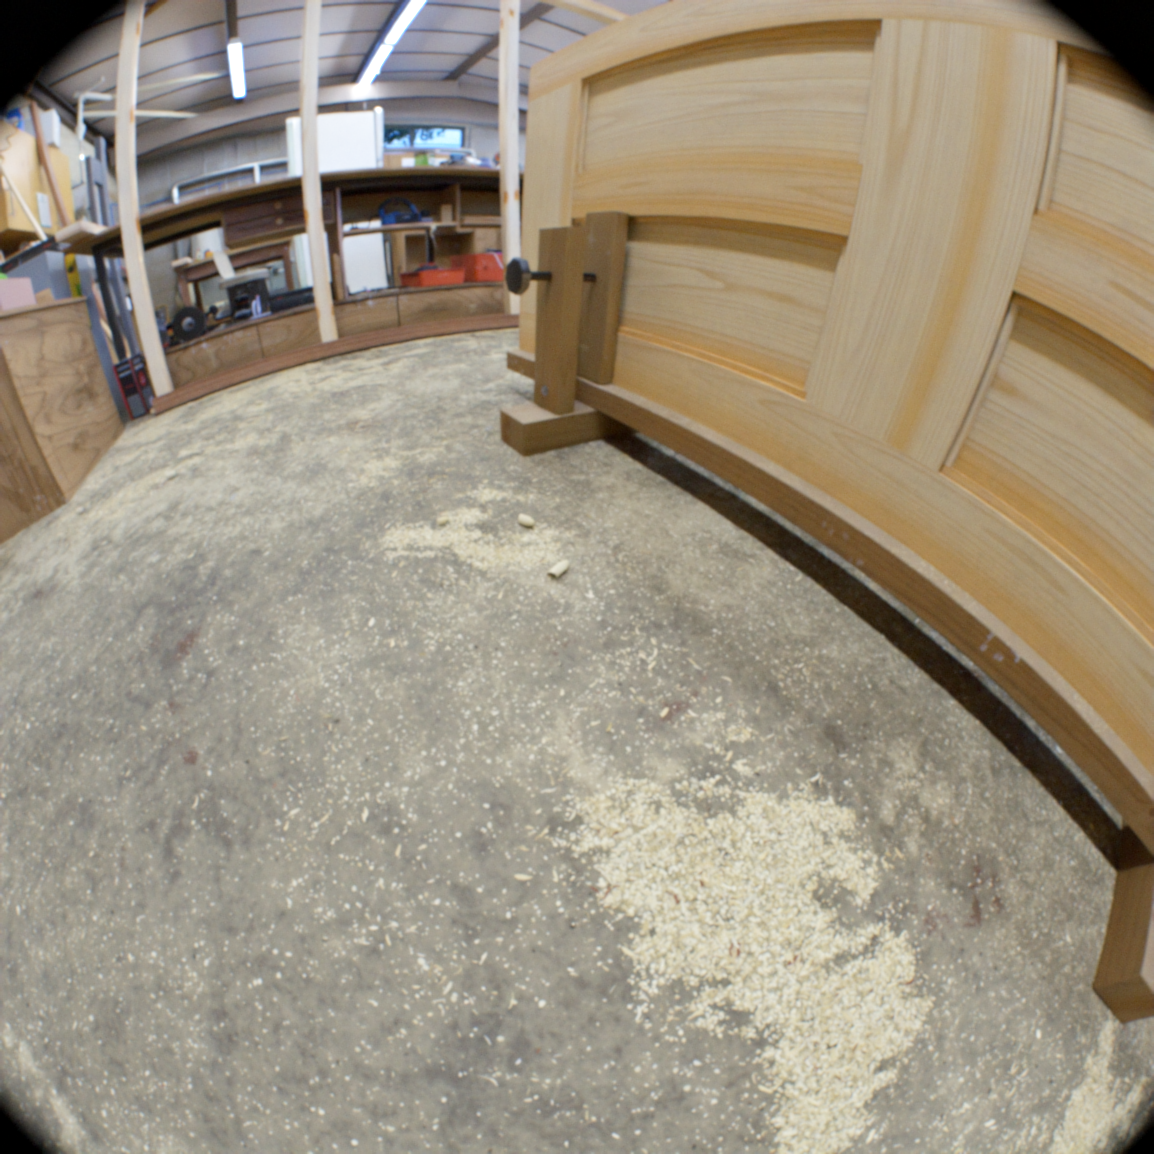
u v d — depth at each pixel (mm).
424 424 882
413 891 269
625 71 368
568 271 569
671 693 422
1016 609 344
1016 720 402
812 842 311
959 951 219
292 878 256
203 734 328
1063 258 154
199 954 188
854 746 382
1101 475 223
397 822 307
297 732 351
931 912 252
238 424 936
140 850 229
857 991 213
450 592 502
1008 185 153
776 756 374
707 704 415
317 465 734
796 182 328
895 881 279
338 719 367
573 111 479
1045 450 270
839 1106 144
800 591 552
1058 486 270
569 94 457
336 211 1265
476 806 326
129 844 228
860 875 286
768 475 547
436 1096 160
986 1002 176
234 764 314
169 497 653
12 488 495
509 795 336
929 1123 110
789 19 162
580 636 468
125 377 1008
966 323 276
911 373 356
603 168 536
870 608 540
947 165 188
